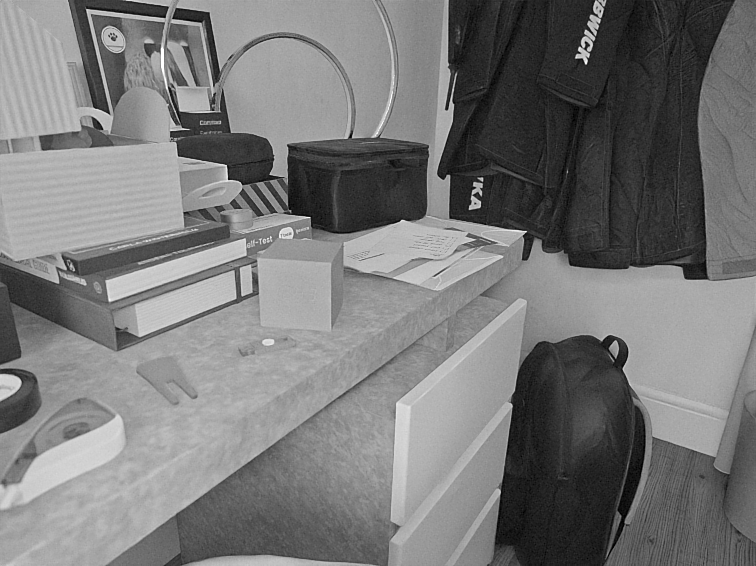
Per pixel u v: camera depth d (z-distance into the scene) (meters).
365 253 0.711
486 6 1.281
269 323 0.524
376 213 0.872
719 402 1.539
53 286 0.498
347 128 1.034
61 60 0.436
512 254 0.808
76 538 0.295
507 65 1.270
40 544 0.279
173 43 0.917
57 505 0.303
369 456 0.682
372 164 0.830
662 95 1.167
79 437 0.337
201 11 0.952
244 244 0.585
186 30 0.936
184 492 0.355
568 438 1.027
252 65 1.091
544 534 1.104
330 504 0.751
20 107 0.423
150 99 0.546
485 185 1.407
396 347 0.561
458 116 1.359
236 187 0.624
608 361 1.104
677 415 1.597
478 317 0.890
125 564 1.080
